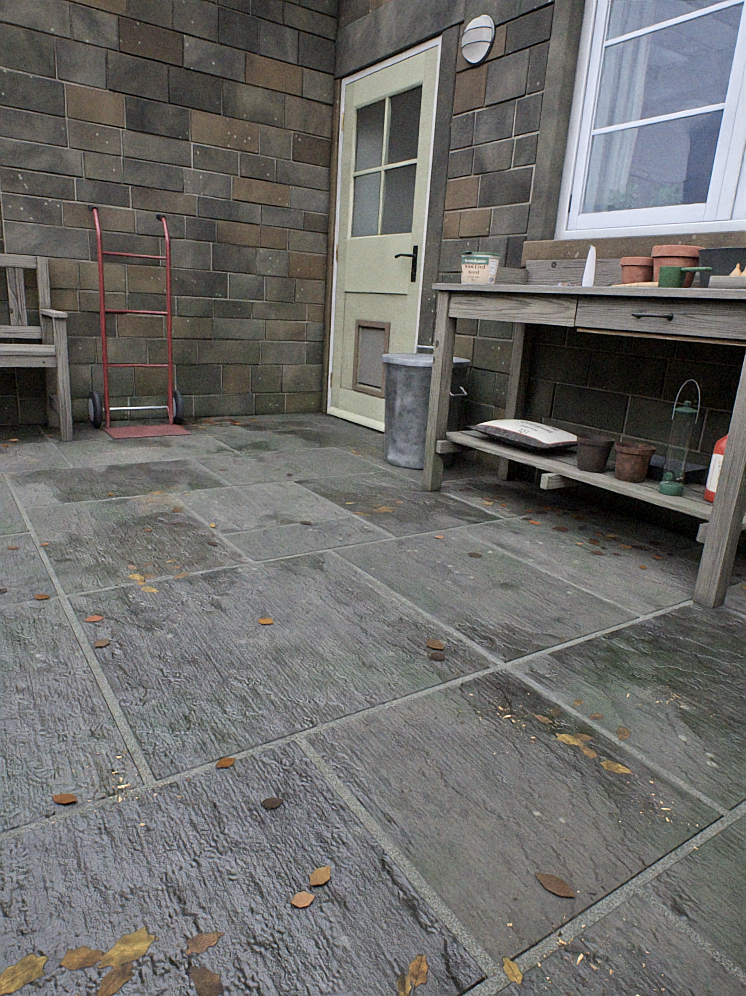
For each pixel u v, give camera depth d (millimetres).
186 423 3928
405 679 1396
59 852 917
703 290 1747
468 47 3036
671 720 1312
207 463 3052
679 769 1170
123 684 1314
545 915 869
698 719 1321
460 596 1816
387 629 1606
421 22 3356
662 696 1394
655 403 2507
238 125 3825
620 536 2411
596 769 1157
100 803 1012
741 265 1893
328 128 4127
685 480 2198
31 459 2927
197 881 886
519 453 2533
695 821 1051
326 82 4038
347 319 4281
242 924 830
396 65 3592
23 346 3320
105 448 3210
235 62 3722
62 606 1621
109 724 1192
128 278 3713
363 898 877
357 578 1890
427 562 2042
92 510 2316
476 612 1726
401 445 3180
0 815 974
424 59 3401
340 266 4266
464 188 3235
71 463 2911
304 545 2117
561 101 2730
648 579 2021
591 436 2373
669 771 1166
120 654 1421
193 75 3623
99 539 2056
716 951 837
